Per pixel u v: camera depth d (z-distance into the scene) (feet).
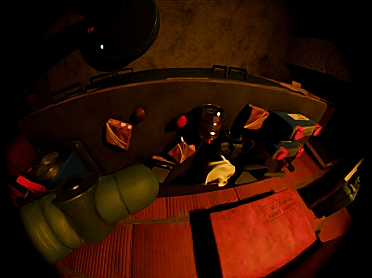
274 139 0.806
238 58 2.799
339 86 3.241
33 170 0.485
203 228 1.207
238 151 0.764
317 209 1.102
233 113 0.791
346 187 0.657
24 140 1.595
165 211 1.377
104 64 2.408
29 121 0.491
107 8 0.985
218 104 0.732
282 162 0.972
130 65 2.614
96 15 0.982
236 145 0.738
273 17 1.819
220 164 0.879
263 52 2.638
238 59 2.820
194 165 1.124
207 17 1.999
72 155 0.703
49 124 0.579
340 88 3.324
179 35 2.290
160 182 1.103
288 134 0.627
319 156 1.782
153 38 1.924
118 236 1.055
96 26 1.295
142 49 1.957
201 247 1.029
